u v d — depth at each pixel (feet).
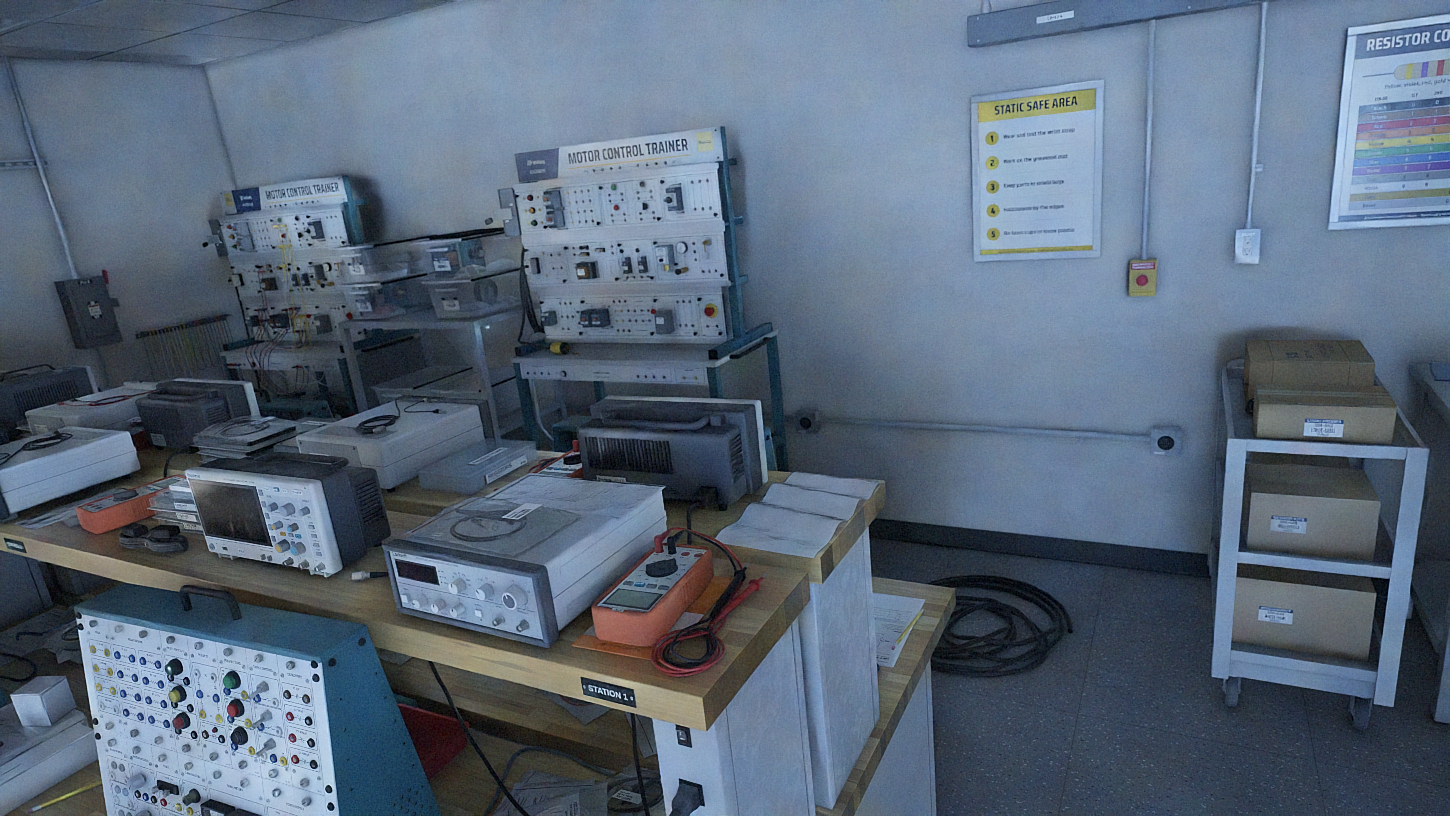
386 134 15.206
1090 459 11.162
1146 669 9.239
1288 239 9.434
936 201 11.086
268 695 3.592
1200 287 9.975
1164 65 9.484
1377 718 8.150
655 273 11.670
